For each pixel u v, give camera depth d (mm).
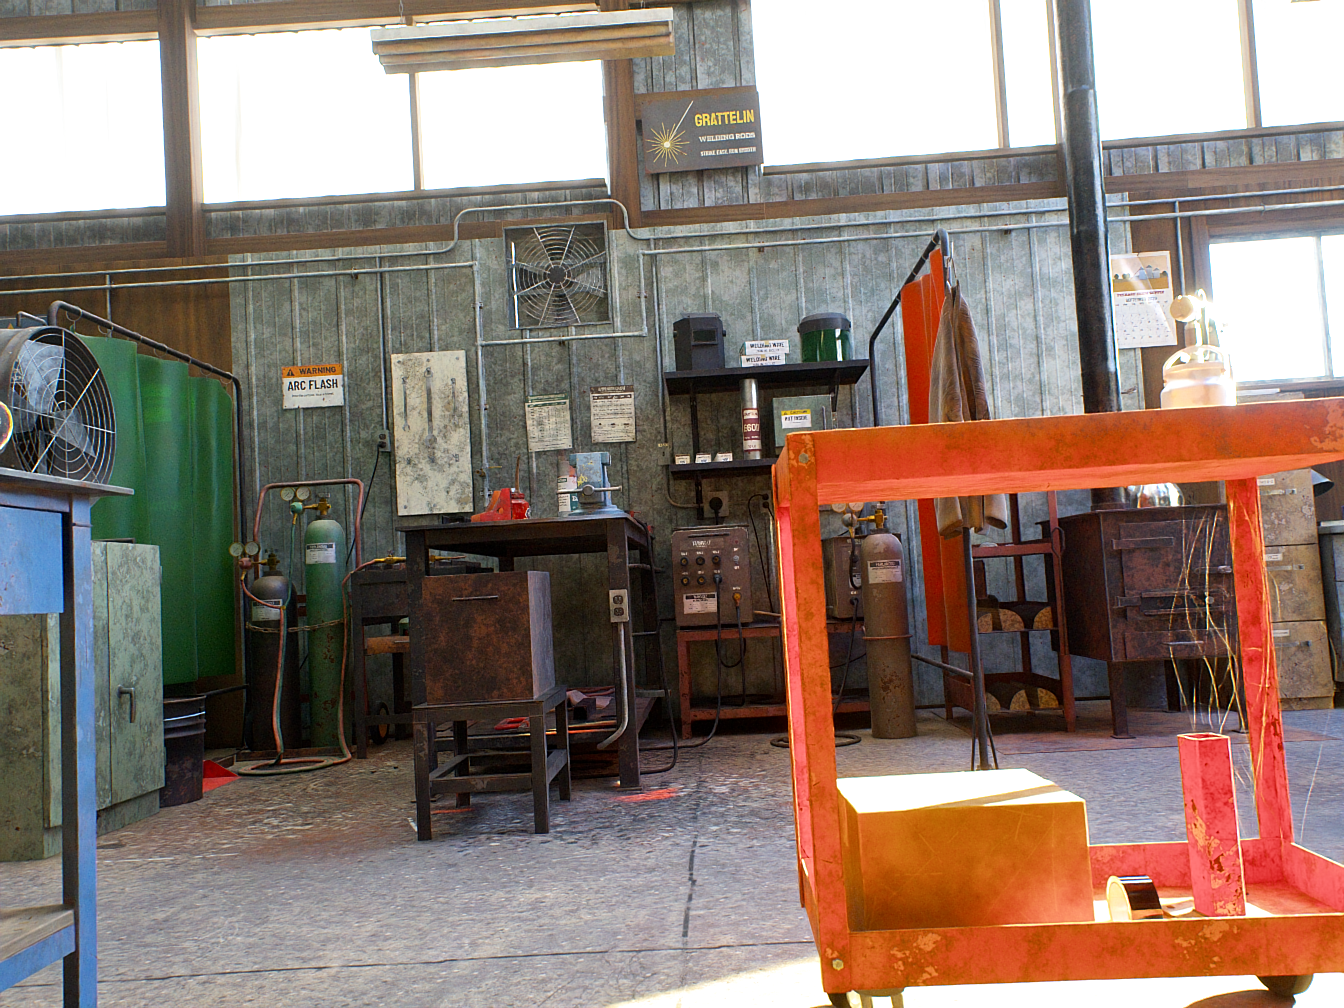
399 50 4714
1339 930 1426
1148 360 5574
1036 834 1516
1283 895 1743
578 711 4186
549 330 5690
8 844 3249
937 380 3756
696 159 5874
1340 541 4760
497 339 5697
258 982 2041
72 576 1786
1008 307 5615
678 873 2617
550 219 5741
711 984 1882
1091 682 5482
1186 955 1430
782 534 1881
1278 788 1819
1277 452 1466
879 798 1603
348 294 5739
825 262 5661
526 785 3153
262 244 5929
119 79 6062
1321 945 1425
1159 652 4222
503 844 3036
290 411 5710
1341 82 5827
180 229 5805
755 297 5657
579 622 5589
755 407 5189
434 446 5645
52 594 1741
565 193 5943
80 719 1781
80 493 1818
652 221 5864
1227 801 1630
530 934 2218
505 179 5948
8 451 3393
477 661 3215
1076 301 4921
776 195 5889
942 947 1441
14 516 1660
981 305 5620
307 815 3647
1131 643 4228
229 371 5736
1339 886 1652
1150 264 5594
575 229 5790
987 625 4542
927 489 1681
